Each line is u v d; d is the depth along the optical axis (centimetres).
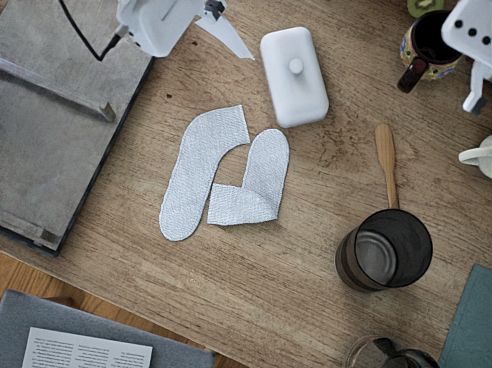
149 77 117.3
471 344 110.0
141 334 138.3
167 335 183.3
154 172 114.4
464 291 111.4
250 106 116.6
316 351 109.7
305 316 110.6
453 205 114.1
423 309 111.1
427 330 110.5
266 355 109.5
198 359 137.5
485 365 109.4
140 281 111.3
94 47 115.4
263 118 116.3
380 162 114.7
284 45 112.7
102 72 114.6
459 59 109.4
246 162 114.9
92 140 112.6
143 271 111.6
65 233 110.2
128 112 114.3
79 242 112.3
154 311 110.5
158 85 117.0
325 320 110.6
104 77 114.5
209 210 113.1
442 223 113.5
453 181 114.8
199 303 110.8
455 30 66.7
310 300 111.1
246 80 117.4
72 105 113.6
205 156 114.7
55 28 115.9
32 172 111.5
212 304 110.8
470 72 118.1
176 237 112.3
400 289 111.6
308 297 111.2
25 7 116.4
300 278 111.7
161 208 113.1
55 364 136.2
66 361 136.4
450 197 114.3
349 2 120.1
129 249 112.2
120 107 113.6
